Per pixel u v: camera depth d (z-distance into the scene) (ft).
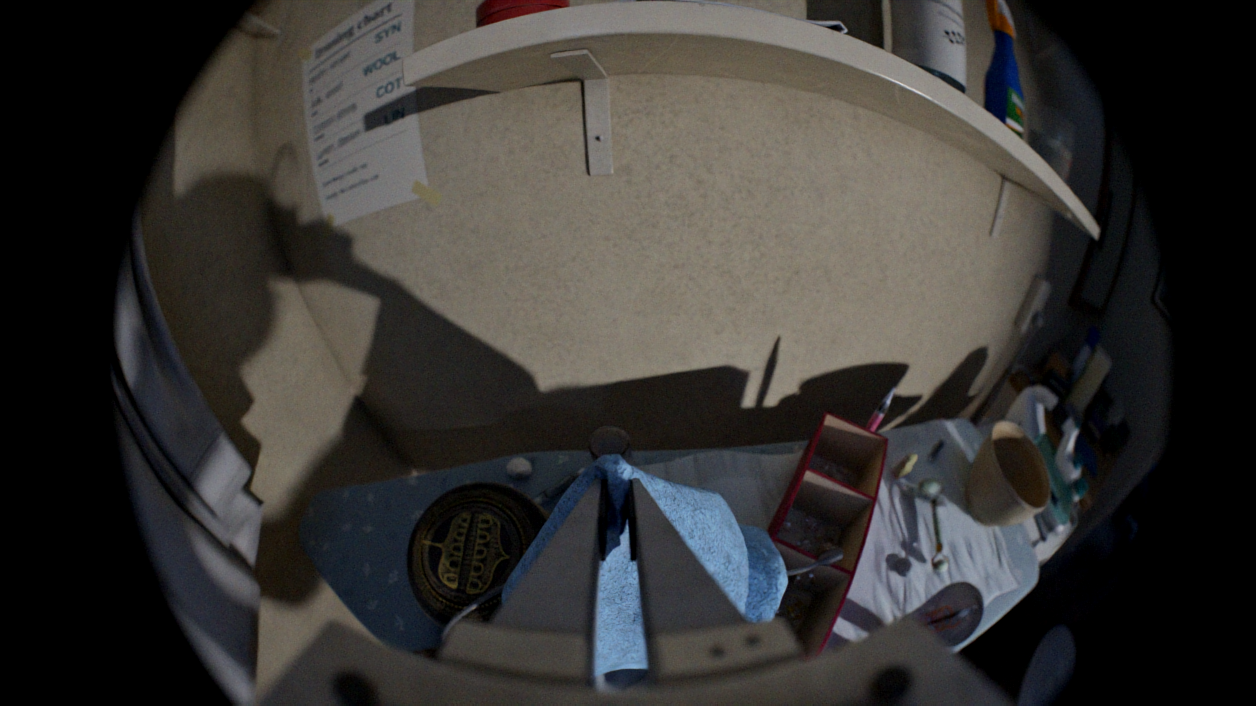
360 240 1.080
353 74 0.575
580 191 1.061
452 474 1.332
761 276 1.282
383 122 0.764
